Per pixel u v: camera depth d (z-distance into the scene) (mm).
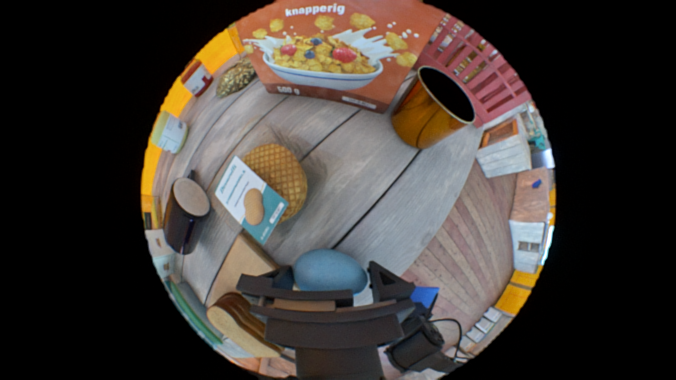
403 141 186
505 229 1241
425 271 1057
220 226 153
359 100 166
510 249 1261
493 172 1057
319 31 62
